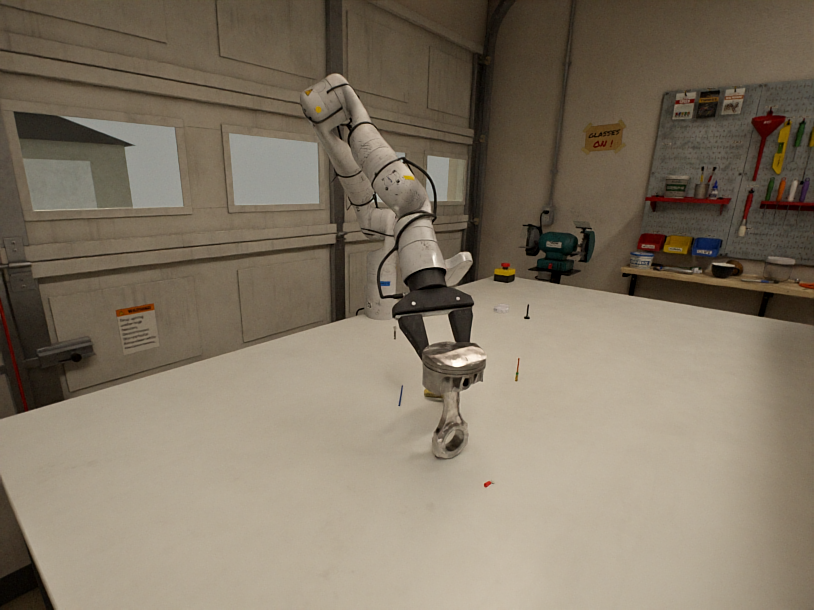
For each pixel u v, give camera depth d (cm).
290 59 168.4
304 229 187.6
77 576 43.7
